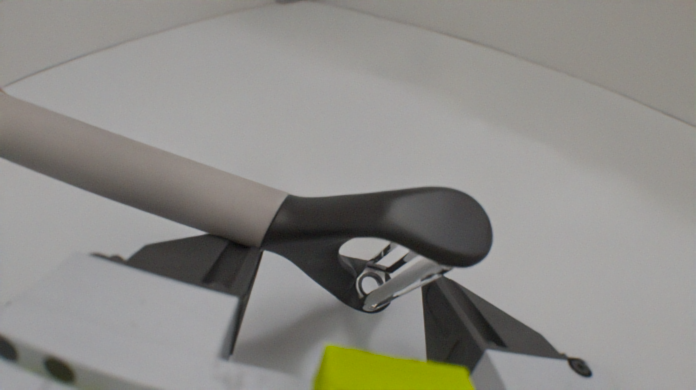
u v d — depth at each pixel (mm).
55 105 349
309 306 179
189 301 78
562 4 390
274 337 166
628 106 366
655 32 331
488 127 315
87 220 221
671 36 321
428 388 59
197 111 330
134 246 206
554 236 216
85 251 201
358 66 414
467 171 265
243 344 163
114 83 386
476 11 471
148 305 72
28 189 243
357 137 298
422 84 380
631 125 332
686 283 184
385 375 60
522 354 96
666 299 177
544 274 194
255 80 382
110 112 332
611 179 262
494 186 253
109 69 420
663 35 326
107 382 54
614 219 228
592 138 308
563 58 421
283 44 472
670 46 326
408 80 387
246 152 280
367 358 62
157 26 528
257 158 274
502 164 273
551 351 102
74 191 242
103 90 372
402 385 58
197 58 437
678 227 221
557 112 343
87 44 463
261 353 160
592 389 84
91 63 441
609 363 152
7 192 240
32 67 420
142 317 69
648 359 151
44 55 425
